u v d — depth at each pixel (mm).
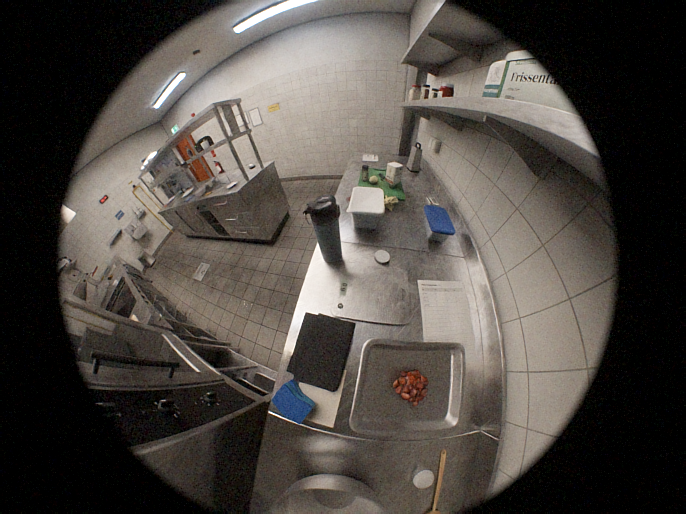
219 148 2222
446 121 436
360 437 224
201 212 1464
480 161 365
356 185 855
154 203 1937
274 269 1621
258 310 1347
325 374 323
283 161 2542
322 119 1772
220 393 306
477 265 410
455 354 300
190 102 1165
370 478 141
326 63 996
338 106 1561
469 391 239
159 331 427
